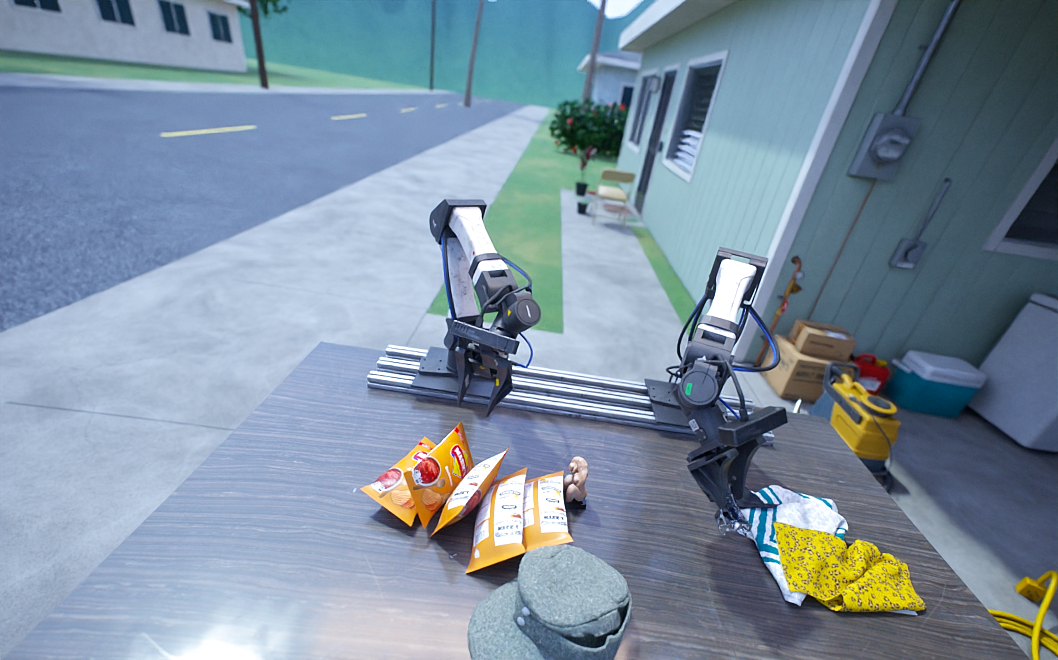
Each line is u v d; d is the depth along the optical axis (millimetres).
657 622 734
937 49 2523
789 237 2991
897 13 2452
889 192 2858
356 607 685
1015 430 2974
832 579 840
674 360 3305
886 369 3167
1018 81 2580
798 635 753
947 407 3140
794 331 3113
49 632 613
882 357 3391
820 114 2789
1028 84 2586
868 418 2347
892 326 3273
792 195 2928
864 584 825
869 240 2997
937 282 3114
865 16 2510
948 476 2594
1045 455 2944
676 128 6106
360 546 771
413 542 792
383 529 805
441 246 1106
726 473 748
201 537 746
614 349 3314
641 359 3244
